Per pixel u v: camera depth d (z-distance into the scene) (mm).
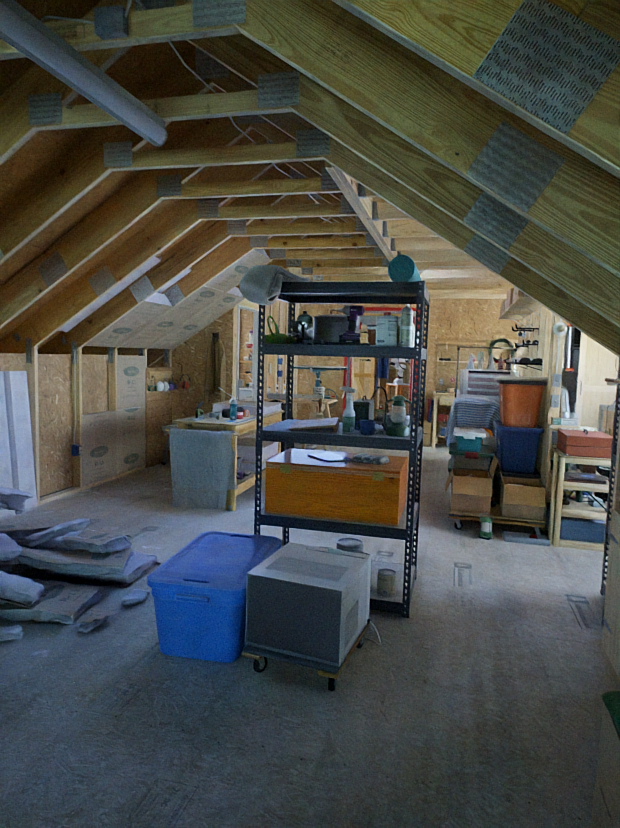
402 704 2361
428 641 2891
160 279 5305
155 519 4835
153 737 2115
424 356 3359
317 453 3551
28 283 4244
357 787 1901
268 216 4376
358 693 2427
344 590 2366
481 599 3418
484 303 9279
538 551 4318
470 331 9369
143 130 2475
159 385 6986
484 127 1693
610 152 1080
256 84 2465
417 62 1723
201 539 3204
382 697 2404
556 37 1084
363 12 1169
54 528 3571
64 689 2396
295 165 4291
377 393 12930
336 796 1860
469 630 3022
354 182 3465
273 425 3490
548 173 1660
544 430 5125
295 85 2423
